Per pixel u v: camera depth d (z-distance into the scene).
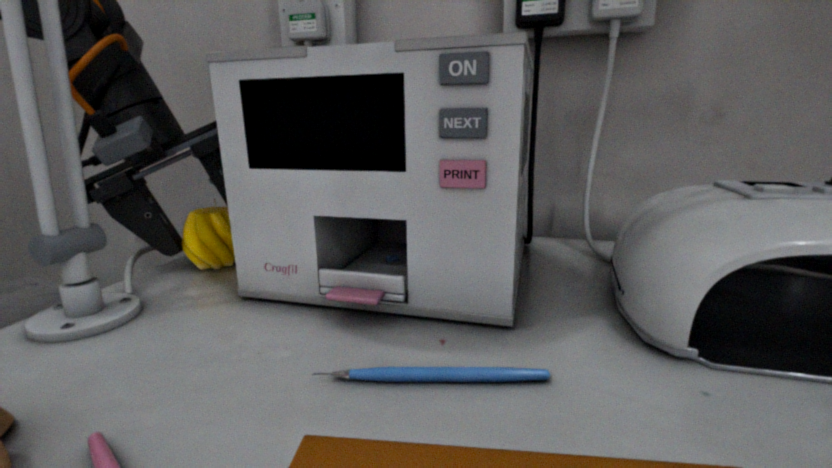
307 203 0.318
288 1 0.498
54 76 0.284
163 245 0.415
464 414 0.217
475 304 0.302
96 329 0.303
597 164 0.506
